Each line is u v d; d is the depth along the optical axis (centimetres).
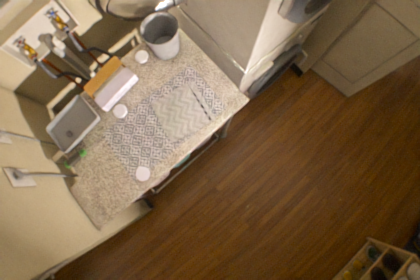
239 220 175.9
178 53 98.1
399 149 184.4
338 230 174.2
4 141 69.5
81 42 106.7
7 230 47.8
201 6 90.2
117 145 91.9
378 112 189.5
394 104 190.8
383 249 155.6
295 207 177.3
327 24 128.1
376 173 181.2
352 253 170.9
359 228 174.2
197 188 179.6
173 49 91.3
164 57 94.7
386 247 148.3
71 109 93.9
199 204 177.7
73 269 168.1
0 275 37.4
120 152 91.5
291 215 176.4
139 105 94.4
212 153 183.7
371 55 136.4
